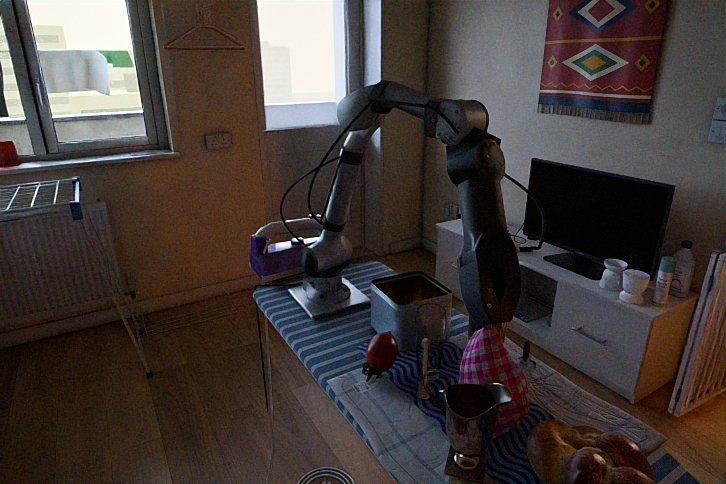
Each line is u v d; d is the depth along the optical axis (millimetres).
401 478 615
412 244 3782
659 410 1983
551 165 2349
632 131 2167
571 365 2294
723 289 1702
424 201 3693
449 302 903
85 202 2493
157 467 1728
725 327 1819
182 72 2549
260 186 2980
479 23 2857
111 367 2318
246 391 2140
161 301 2857
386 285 986
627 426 698
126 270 2707
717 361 2024
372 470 1710
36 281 2404
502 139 2872
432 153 3494
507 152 2857
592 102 2291
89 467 1727
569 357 2258
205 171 2773
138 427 1924
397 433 693
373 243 3706
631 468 543
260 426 1928
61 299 2490
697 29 1858
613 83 2187
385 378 817
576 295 2158
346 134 3476
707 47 1840
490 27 2788
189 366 2324
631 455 570
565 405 745
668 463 631
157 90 2635
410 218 3705
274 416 1983
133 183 2588
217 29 2574
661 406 2006
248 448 1815
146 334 2602
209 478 1681
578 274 2233
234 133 2795
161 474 1697
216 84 2659
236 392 2134
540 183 2429
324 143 3405
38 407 2039
